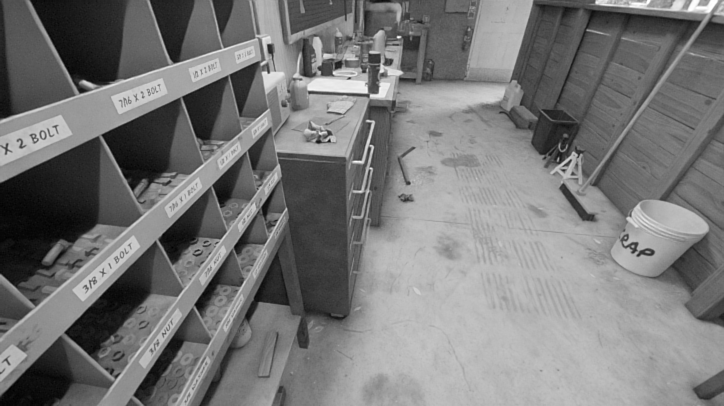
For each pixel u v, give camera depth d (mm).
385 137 1701
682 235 1507
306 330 1303
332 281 1217
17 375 258
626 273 1742
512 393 1213
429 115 3910
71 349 313
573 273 1738
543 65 3618
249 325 1157
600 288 1651
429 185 2505
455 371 1281
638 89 2106
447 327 1450
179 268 543
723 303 1411
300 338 1303
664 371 1287
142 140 486
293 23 1599
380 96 1515
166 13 497
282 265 1019
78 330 436
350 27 3384
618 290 1641
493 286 1655
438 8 4882
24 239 375
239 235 633
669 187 1813
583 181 2594
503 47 5086
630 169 2171
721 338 1413
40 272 332
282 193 879
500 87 5118
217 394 957
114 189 362
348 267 1158
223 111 591
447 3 4742
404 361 1314
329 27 2457
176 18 500
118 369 397
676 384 1243
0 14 253
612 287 1658
